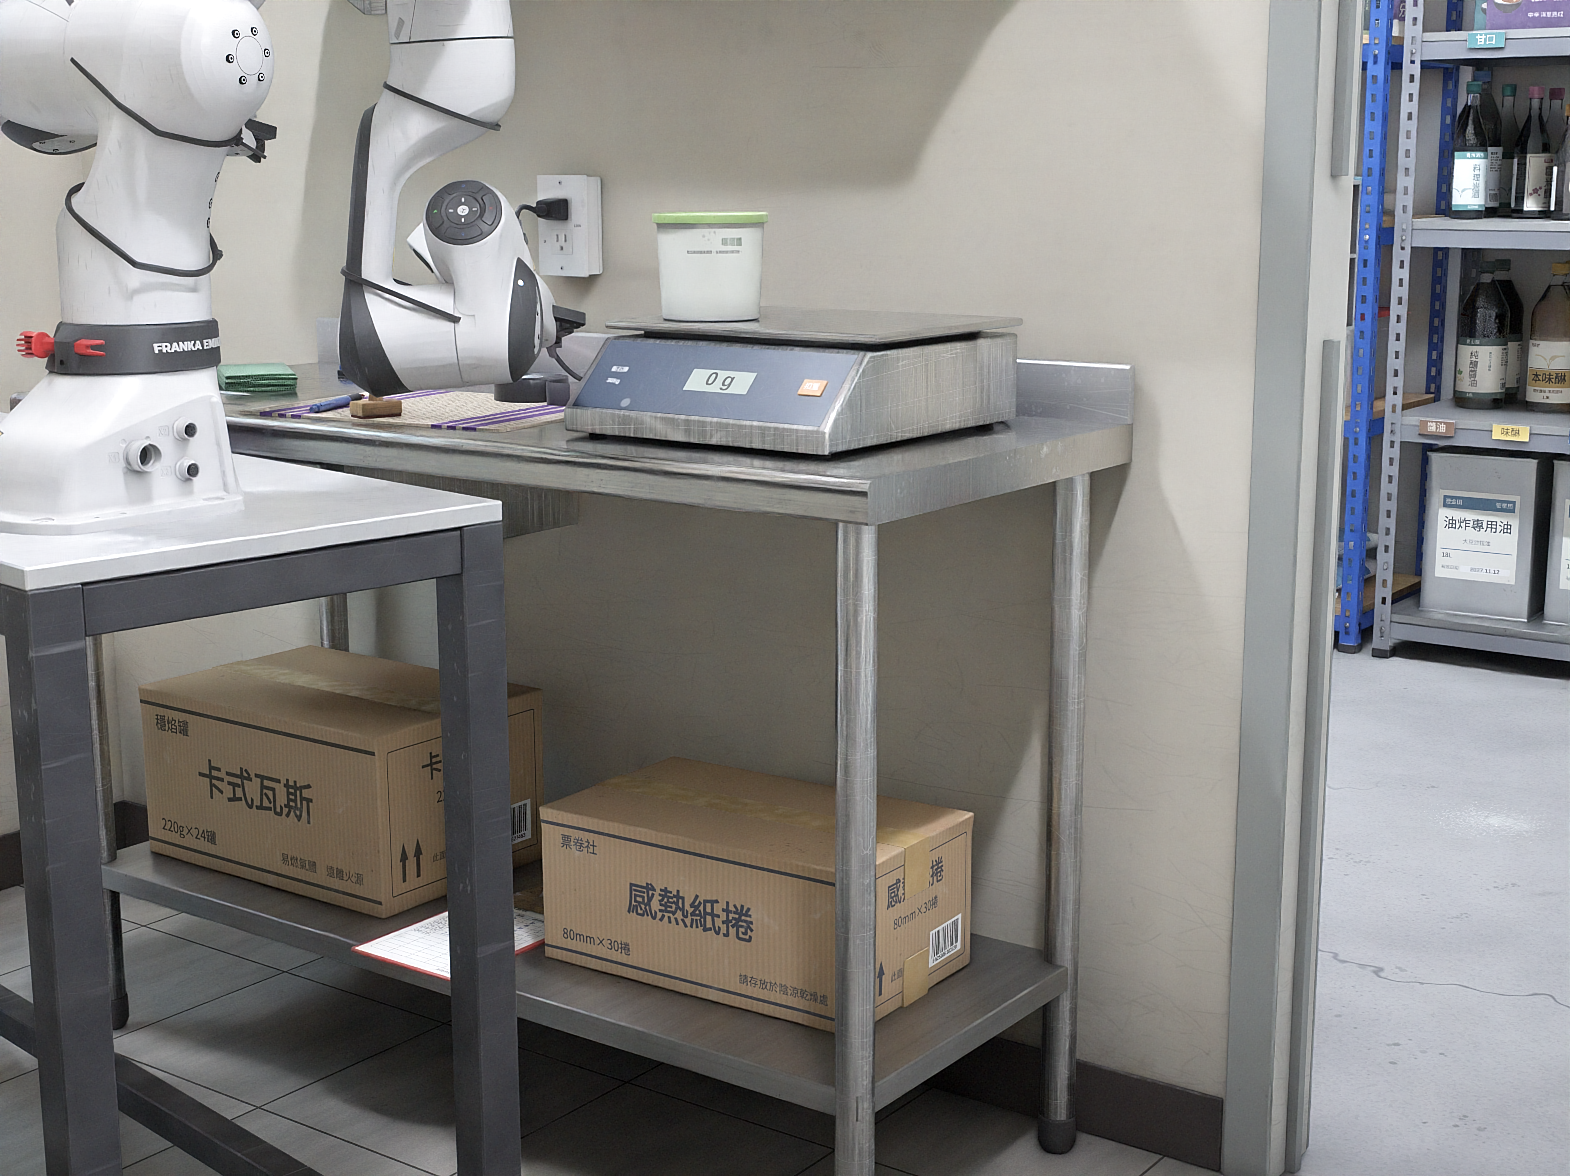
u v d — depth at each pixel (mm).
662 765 2433
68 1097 1460
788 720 2541
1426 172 4887
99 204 1553
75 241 1568
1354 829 3457
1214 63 2093
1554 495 4458
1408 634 4604
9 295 3085
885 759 2466
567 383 2395
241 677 2664
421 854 2466
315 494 1688
